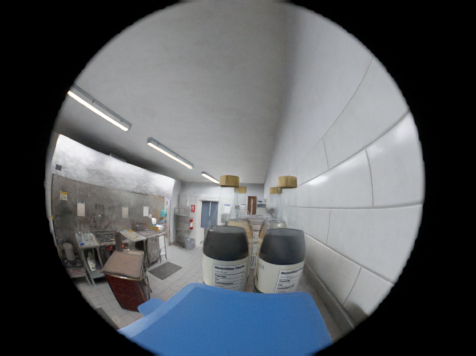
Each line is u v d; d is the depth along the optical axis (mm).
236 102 799
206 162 2312
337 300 85
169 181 2923
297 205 524
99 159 999
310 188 382
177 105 796
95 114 493
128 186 1663
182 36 215
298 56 235
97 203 1398
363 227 110
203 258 170
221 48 340
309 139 371
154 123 995
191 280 2081
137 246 2262
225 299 89
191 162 2333
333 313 63
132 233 2150
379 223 73
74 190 760
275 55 356
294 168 593
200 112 918
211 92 694
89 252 763
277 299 84
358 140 127
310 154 376
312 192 363
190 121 1042
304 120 389
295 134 535
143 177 2047
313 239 307
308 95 297
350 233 143
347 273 107
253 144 1498
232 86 639
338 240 178
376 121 68
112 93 405
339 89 132
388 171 63
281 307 69
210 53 370
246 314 65
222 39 278
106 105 486
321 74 169
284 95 619
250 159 2043
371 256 67
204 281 160
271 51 334
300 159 492
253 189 4345
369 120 84
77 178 589
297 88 376
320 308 102
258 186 4330
